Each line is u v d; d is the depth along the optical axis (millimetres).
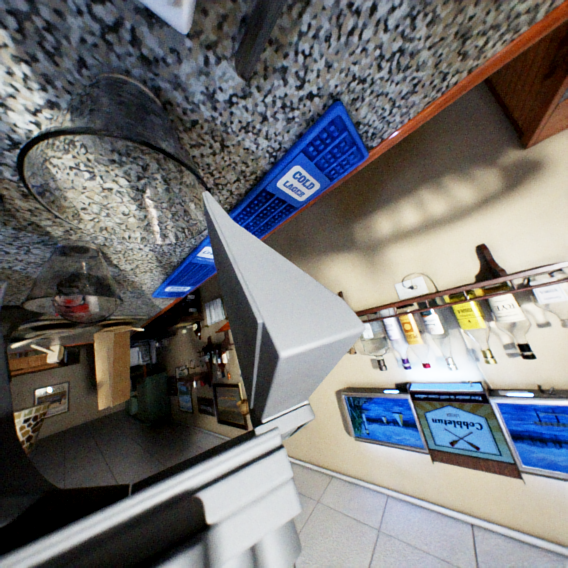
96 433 3336
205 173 210
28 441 385
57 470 2236
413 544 779
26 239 242
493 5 134
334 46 136
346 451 1175
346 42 135
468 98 837
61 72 119
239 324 59
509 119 752
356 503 1004
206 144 180
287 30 124
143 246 312
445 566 694
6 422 60
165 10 88
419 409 864
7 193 182
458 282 850
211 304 2136
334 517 959
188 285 508
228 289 64
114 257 324
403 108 190
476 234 815
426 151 933
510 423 684
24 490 63
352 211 1172
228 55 128
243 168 215
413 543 782
